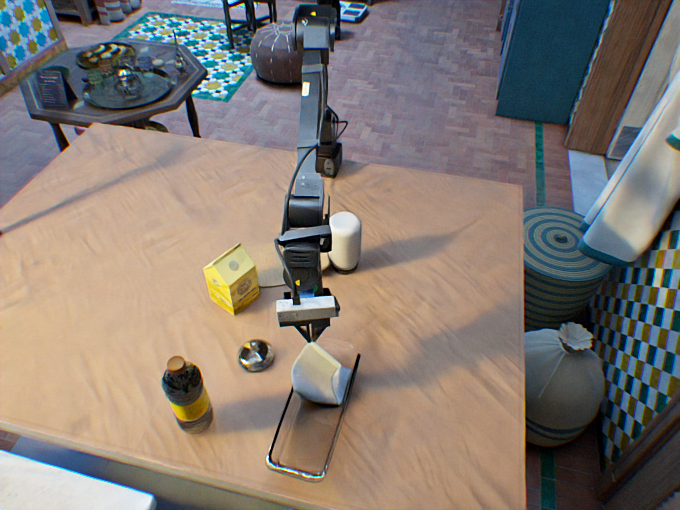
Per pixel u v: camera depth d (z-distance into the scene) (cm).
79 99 214.4
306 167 91.2
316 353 95.7
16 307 118.1
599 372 168.7
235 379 105.5
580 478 178.2
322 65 99.2
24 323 115.0
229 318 116.3
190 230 136.5
